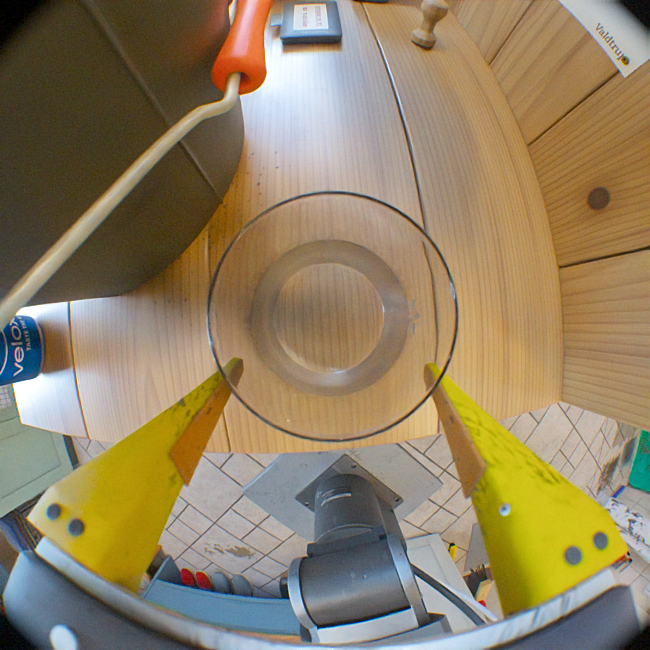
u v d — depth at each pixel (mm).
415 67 172
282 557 1053
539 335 179
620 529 693
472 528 1071
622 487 1076
